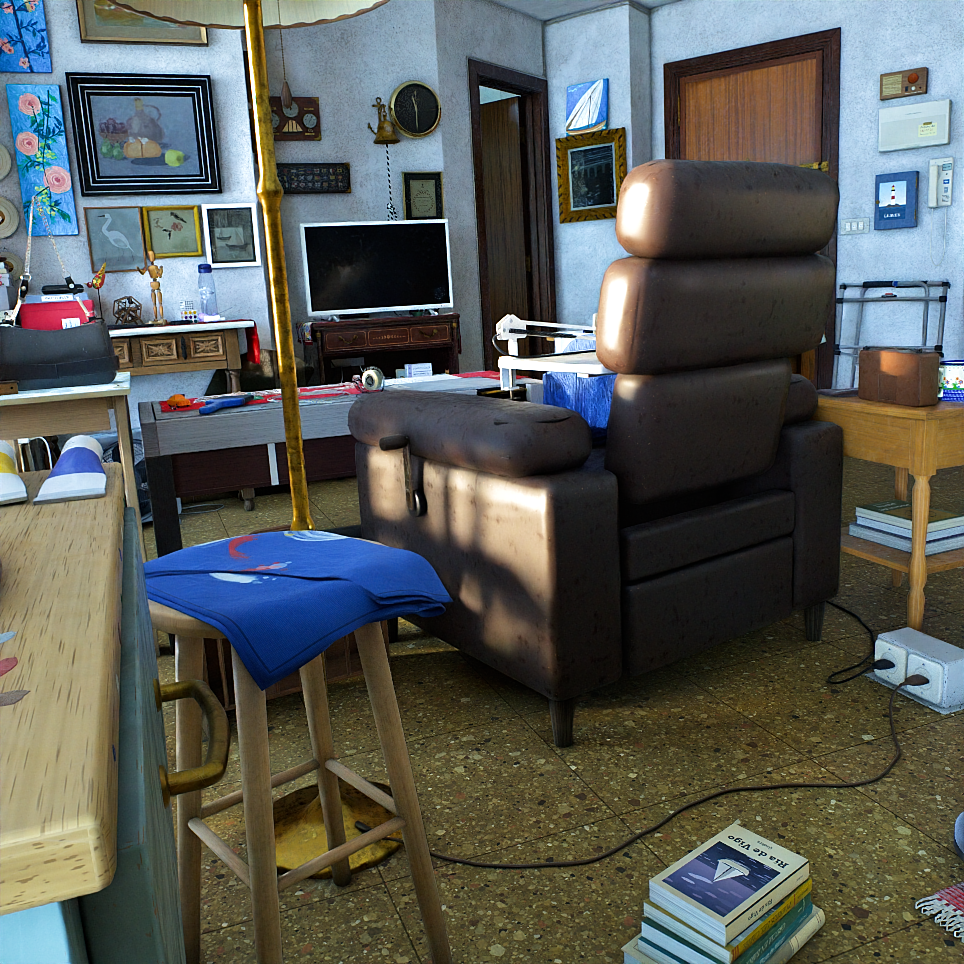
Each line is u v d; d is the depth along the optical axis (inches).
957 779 59.54
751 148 198.40
